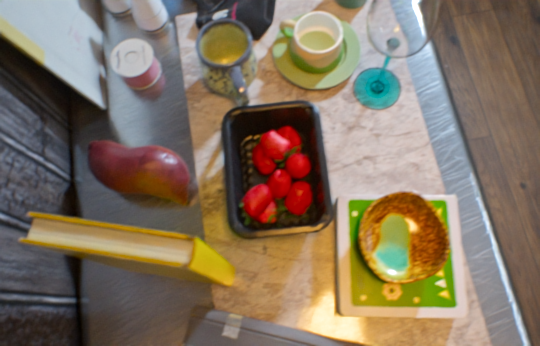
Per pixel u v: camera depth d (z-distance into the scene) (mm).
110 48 713
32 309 513
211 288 600
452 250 562
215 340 544
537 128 1592
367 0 713
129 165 568
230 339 543
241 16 681
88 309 599
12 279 486
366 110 664
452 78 1660
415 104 663
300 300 590
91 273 612
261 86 682
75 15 650
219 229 621
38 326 518
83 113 682
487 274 591
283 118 613
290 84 681
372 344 571
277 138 586
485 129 1598
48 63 556
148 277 608
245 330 547
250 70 622
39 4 565
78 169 658
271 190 600
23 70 587
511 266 1460
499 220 1504
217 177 643
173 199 613
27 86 589
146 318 592
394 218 564
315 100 671
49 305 550
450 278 552
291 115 608
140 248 381
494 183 1541
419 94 669
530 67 1661
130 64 657
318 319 582
